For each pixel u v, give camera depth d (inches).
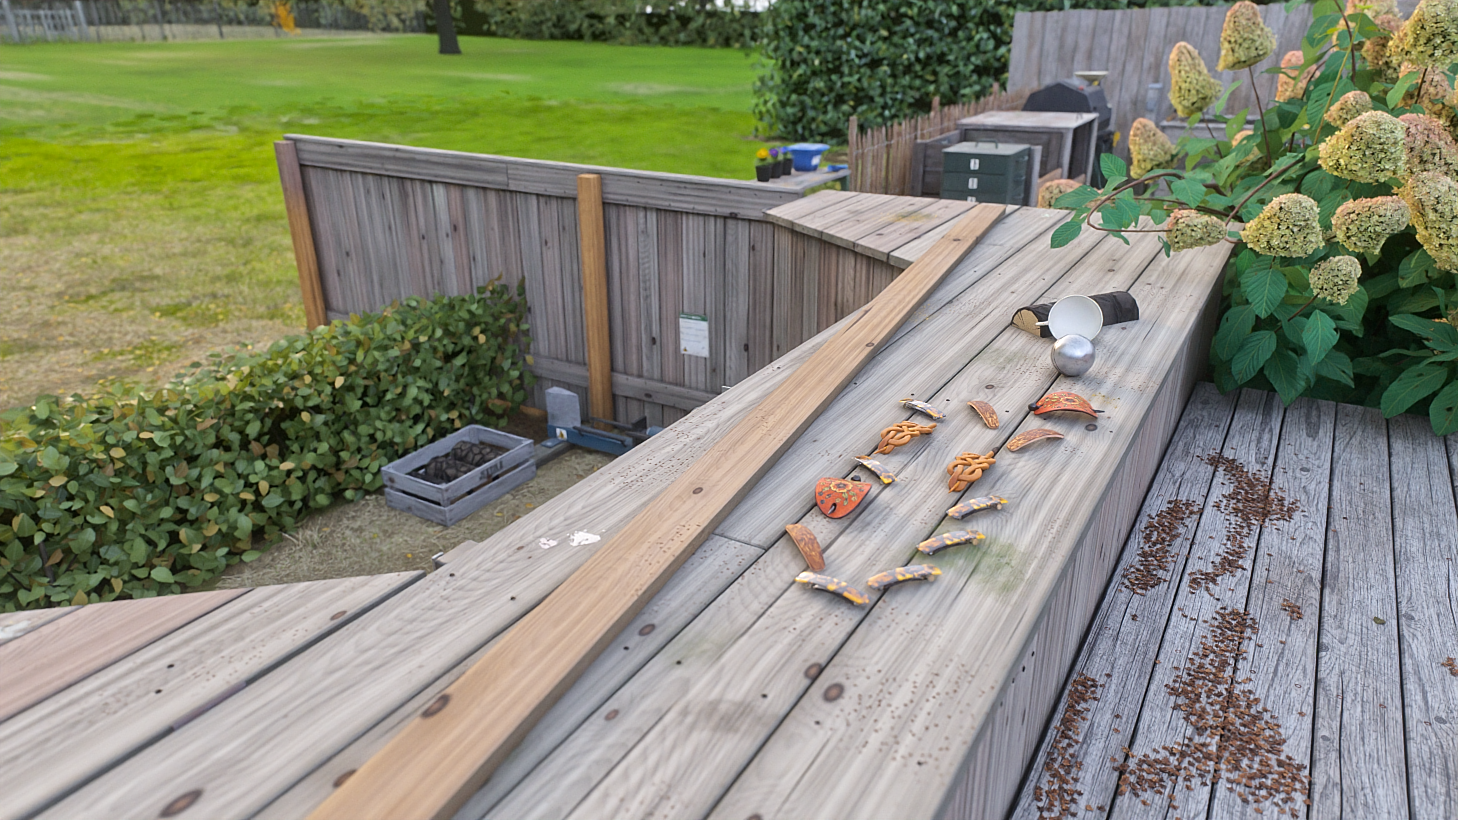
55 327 211.95
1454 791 49.99
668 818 30.36
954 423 58.61
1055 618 51.30
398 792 30.33
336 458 138.95
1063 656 56.37
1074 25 346.85
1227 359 86.01
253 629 40.13
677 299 146.86
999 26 425.68
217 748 33.85
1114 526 66.27
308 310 186.44
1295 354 91.77
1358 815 48.53
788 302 123.12
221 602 42.01
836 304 113.03
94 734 34.57
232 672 37.55
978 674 36.55
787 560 44.33
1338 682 57.75
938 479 51.69
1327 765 51.61
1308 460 85.17
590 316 152.00
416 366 145.18
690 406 151.81
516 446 146.15
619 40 1461.08
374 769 31.27
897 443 54.53
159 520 117.71
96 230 296.75
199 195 348.57
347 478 138.56
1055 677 55.45
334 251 182.02
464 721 33.26
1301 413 94.80
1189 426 92.32
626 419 160.70
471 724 33.11
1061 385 64.07
